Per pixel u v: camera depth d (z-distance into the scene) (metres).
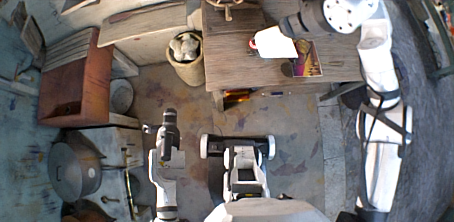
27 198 0.561
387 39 0.213
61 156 0.748
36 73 0.784
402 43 1.730
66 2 0.504
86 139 1.086
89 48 0.851
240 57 0.807
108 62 1.058
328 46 0.820
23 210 0.488
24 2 0.403
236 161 0.818
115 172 1.054
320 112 1.576
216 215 0.331
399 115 0.239
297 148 1.528
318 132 1.548
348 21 0.209
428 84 1.640
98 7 0.746
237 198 0.631
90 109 0.854
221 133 1.552
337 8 0.211
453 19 1.722
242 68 0.799
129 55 1.384
